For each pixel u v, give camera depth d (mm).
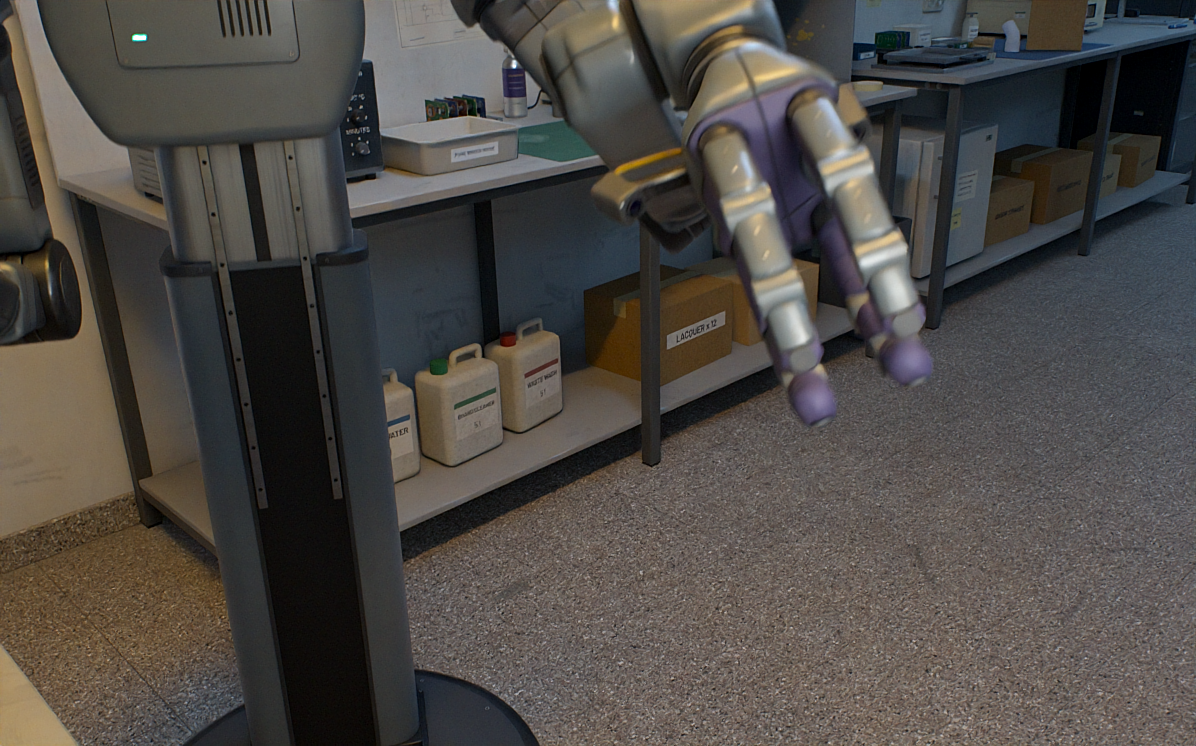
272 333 1317
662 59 610
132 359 2649
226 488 1380
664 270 3410
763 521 2704
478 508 2792
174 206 1246
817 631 2285
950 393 3417
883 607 2361
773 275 451
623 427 2913
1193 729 1998
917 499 2796
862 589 2425
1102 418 3228
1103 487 2841
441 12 2906
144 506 2709
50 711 801
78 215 2419
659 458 2995
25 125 1074
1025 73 3909
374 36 2787
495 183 2289
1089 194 4662
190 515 2512
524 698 2105
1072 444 3073
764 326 542
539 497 2839
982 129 4021
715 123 514
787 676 2151
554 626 2316
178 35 994
